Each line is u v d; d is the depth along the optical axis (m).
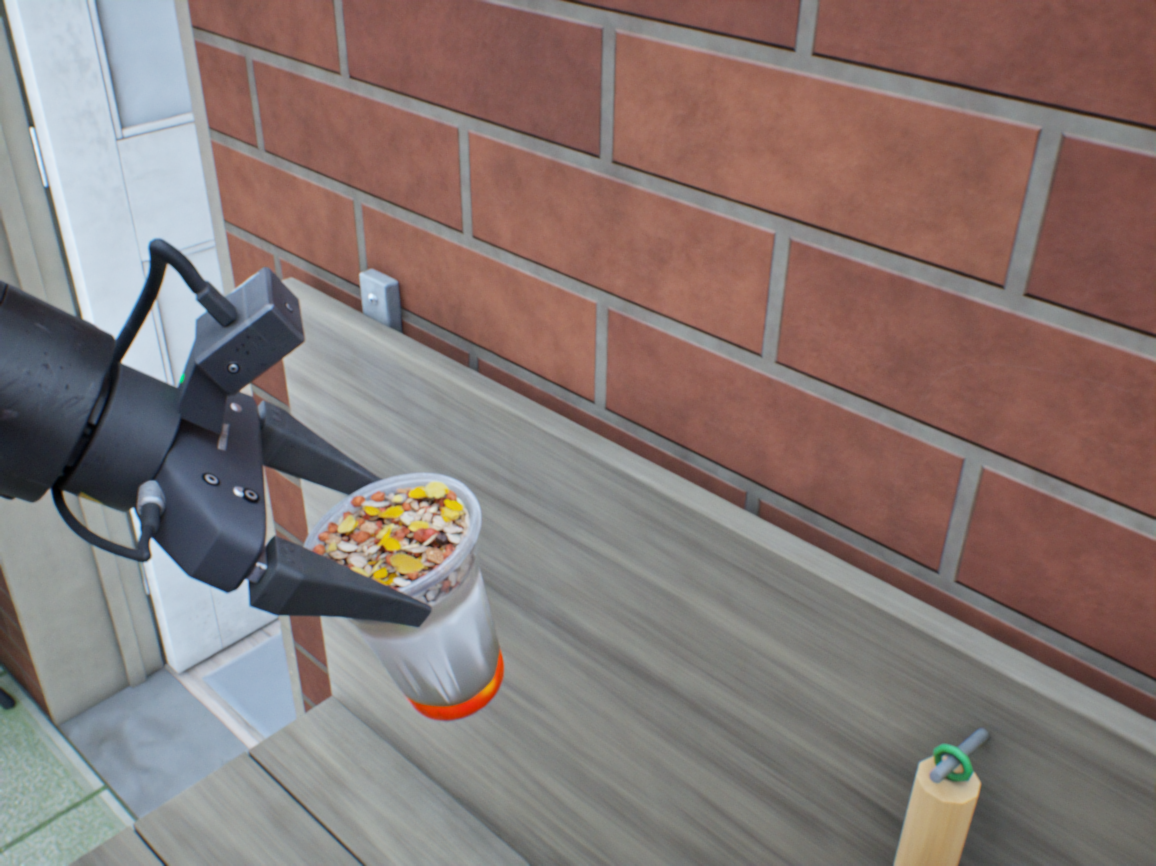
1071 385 0.463
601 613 0.705
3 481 0.462
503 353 0.722
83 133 1.708
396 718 0.979
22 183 1.717
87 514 2.002
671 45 0.538
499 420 0.701
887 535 0.561
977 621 0.542
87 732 2.129
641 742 0.729
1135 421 0.450
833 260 0.520
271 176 0.837
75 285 1.827
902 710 0.557
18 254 1.741
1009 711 0.512
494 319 0.715
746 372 0.584
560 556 0.712
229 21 0.796
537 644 0.771
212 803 0.957
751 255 0.553
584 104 0.591
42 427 0.452
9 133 1.676
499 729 0.856
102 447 0.473
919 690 0.545
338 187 0.781
